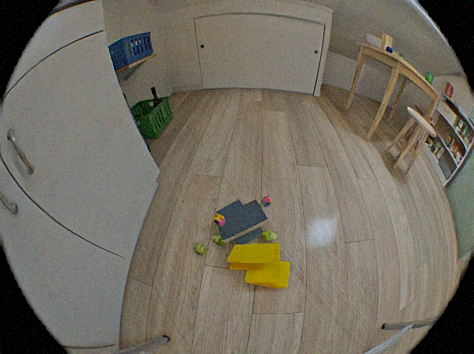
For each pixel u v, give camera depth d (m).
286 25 0.938
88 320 0.121
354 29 0.781
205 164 0.826
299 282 0.449
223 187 0.730
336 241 0.533
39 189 0.114
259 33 1.036
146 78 1.066
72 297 0.118
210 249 0.548
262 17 0.898
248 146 0.907
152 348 0.190
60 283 0.102
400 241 0.452
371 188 0.684
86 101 0.223
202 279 0.471
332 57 1.457
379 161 0.818
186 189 0.726
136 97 1.011
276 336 0.316
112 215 0.358
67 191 0.199
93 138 0.275
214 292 0.441
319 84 1.323
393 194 0.640
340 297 0.377
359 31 0.770
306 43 1.042
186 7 0.807
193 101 1.355
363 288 0.372
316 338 0.280
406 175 0.723
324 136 0.973
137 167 0.483
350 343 0.209
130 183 0.449
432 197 0.551
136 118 0.859
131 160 0.448
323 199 0.667
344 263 0.466
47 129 0.125
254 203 0.594
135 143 0.459
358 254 0.477
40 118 0.097
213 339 0.315
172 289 0.437
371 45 0.615
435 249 0.296
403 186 0.666
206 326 0.350
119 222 0.387
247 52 1.208
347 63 1.448
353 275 0.423
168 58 1.258
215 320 0.369
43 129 0.113
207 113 1.179
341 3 0.507
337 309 0.346
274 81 1.437
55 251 0.128
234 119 1.103
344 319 0.306
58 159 0.170
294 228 0.590
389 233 0.500
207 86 1.540
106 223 0.329
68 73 0.134
